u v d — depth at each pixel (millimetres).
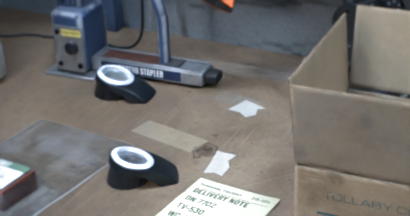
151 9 1950
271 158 1502
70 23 1724
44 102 1689
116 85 1667
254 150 1525
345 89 1316
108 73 1692
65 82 1759
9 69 1814
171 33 1957
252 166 1482
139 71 1745
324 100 1075
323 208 1174
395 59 1294
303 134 1120
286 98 1683
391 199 1128
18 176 1394
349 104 1064
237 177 1454
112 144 1552
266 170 1470
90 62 1776
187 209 1377
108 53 1779
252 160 1498
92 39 1767
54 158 1516
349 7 1530
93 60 1773
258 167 1479
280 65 1804
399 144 1074
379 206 1140
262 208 1372
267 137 1561
